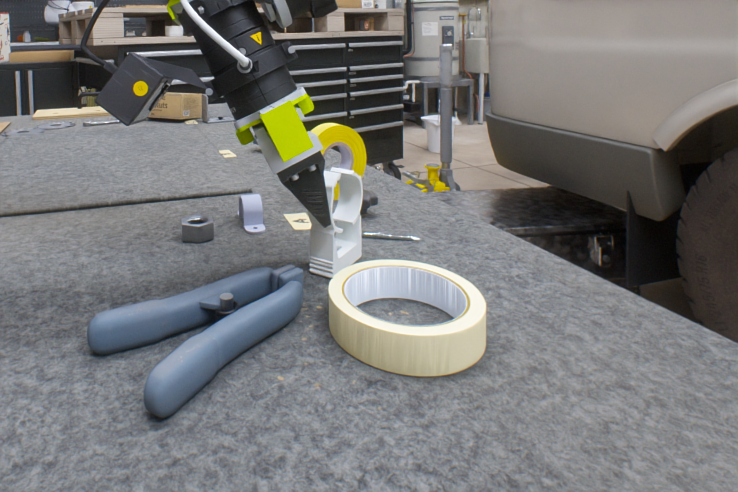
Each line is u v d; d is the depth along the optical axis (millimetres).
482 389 280
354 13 3290
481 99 5286
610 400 270
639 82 1481
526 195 1979
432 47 5209
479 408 267
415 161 3904
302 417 264
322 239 414
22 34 4631
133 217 562
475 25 5971
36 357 318
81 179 696
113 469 235
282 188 654
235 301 345
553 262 425
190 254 464
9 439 254
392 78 3203
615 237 1692
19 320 361
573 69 1691
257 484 225
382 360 298
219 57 397
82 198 614
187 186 654
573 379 287
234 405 273
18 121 1218
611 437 246
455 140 4587
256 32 398
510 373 293
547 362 302
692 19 1348
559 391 278
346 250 430
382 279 377
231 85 391
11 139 978
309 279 412
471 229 502
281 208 580
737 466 230
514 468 230
